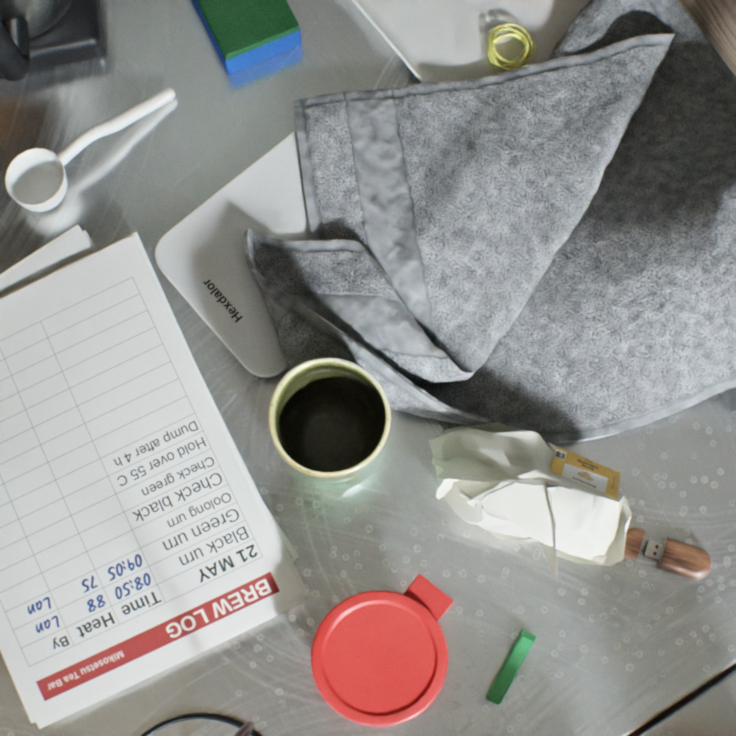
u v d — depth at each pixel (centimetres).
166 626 85.9
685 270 86.1
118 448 88.8
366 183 93.8
